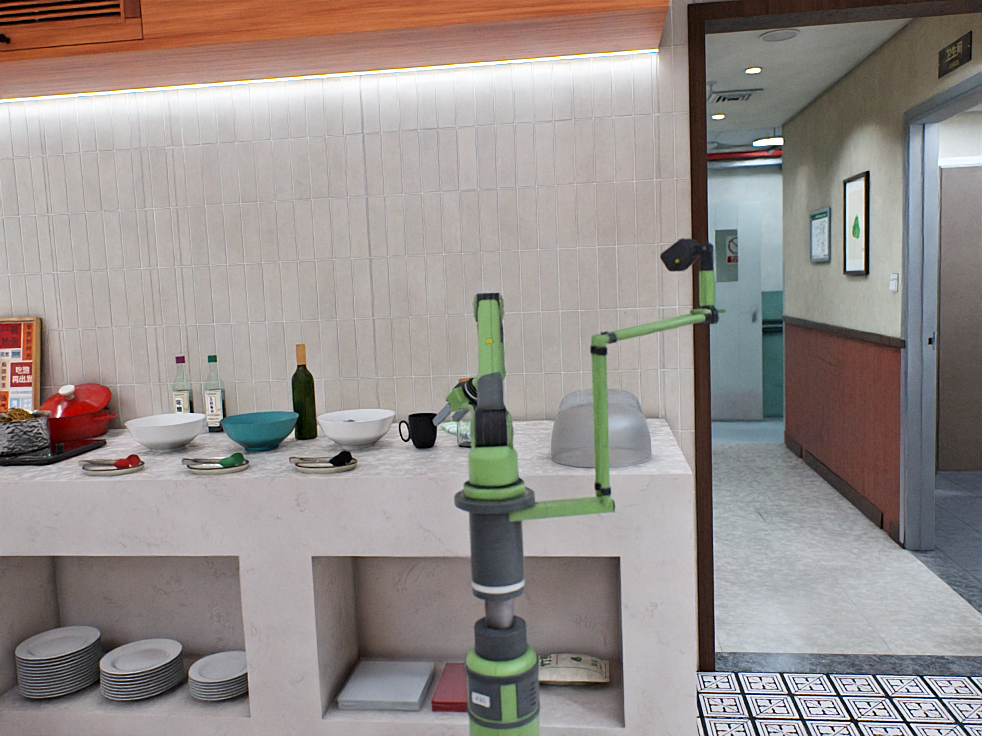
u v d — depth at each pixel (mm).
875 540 4116
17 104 2938
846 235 4732
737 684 2734
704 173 2658
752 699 2633
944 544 4014
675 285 2715
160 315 2953
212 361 2825
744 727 2473
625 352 2758
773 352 7643
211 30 2365
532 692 1695
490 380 1700
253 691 2180
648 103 2665
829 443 5246
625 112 2677
